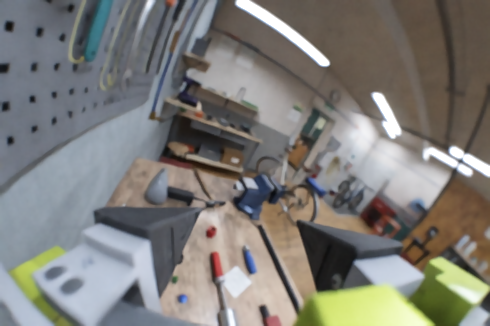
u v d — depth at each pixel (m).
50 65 0.083
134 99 0.419
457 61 0.540
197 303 0.304
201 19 0.947
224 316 0.277
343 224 3.261
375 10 0.672
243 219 0.693
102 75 0.201
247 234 0.617
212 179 0.881
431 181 2.732
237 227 0.630
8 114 0.050
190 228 0.078
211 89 2.267
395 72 1.212
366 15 0.782
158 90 0.706
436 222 0.827
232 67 2.354
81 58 0.129
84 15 0.090
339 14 1.163
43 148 0.112
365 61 1.736
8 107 0.053
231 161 2.819
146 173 0.652
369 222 4.252
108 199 0.435
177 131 2.673
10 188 0.069
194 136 2.821
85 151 0.245
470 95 0.642
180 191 0.580
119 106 0.329
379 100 1.773
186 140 2.814
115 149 0.422
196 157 2.545
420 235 0.935
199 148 2.654
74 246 0.221
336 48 1.890
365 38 1.287
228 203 0.751
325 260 0.055
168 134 2.359
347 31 1.371
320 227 0.073
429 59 0.823
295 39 1.563
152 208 0.065
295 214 2.752
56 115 0.123
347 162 4.489
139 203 0.494
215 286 0.368
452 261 0.564
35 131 0.101
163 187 0.529
